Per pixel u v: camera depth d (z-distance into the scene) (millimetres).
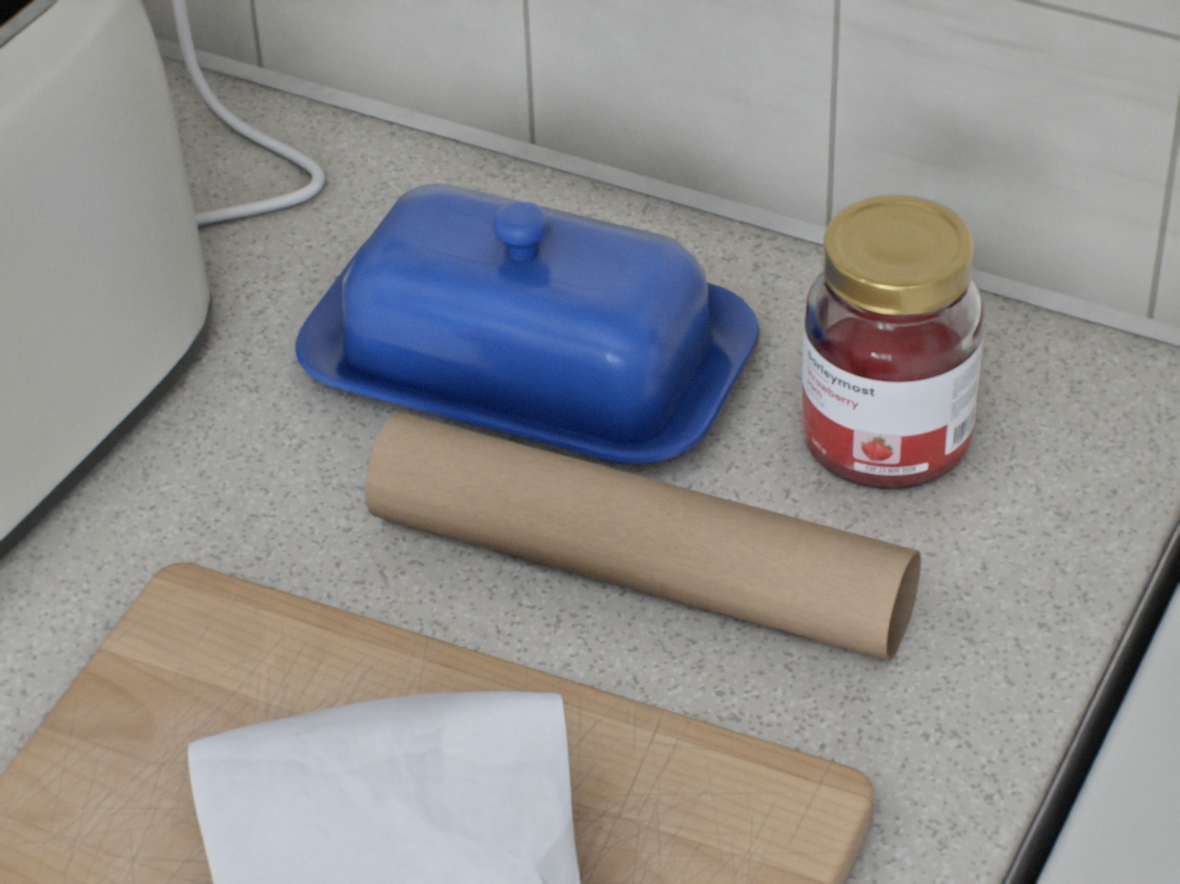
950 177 1191
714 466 1139
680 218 1262
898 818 1000
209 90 1312
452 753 900
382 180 1289
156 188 1118
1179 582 1098
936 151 1185
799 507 1120
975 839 992
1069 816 1010
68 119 1051
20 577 1103
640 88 1241
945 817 1000
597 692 1022
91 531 1121
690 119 1239
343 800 895
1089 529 1106
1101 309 1198
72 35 1058
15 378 1069
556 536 1071
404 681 1029
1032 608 1075
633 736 1006
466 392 1157
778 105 1210
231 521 1123
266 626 1052
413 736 903
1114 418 1154
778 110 1212
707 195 1263
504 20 1253
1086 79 1125
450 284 1138
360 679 1030
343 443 1156
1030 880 1022
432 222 1166
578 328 1118
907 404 1089
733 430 1155
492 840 899
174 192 1135
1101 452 1139
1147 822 1004
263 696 1025
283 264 1245
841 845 966
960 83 1156
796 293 1220
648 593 1087
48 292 1070
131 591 1095
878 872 982
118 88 1075
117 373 1131
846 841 968
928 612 1075
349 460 1148
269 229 1264
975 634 1066
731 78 1212
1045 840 1026
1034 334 1195
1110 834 1001
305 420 1167
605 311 1120
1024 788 1009
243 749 905
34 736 1014
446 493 1084
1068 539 1103
